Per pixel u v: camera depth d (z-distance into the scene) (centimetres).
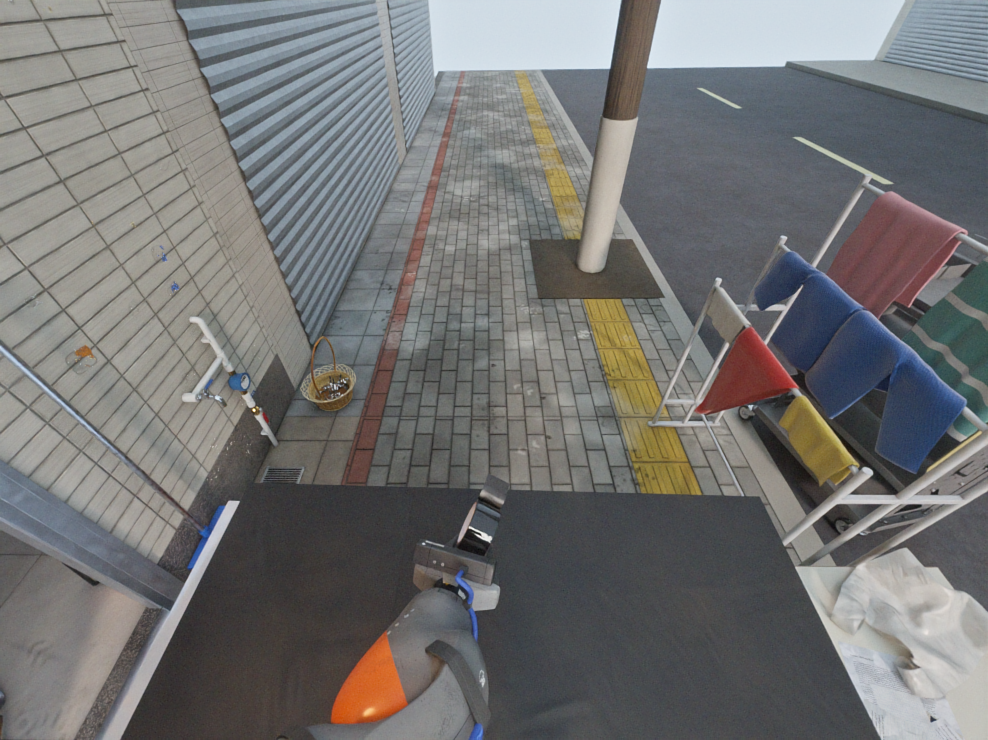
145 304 140.6
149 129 142.4
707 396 167.6
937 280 156.4
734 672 75.1
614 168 288.3
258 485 104.3
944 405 95.8
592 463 210.8
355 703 42.0
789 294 145.0
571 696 72.8
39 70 107.4
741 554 90.4
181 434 157.1
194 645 79.1
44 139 108.6
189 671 76.1
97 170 123.4
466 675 42.2
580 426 229.0
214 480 176.0
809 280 135.7
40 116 107.6
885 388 114.8
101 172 124.6
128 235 134.0
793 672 74.9
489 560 60.4
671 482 202.6
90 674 148.6
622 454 214.6
